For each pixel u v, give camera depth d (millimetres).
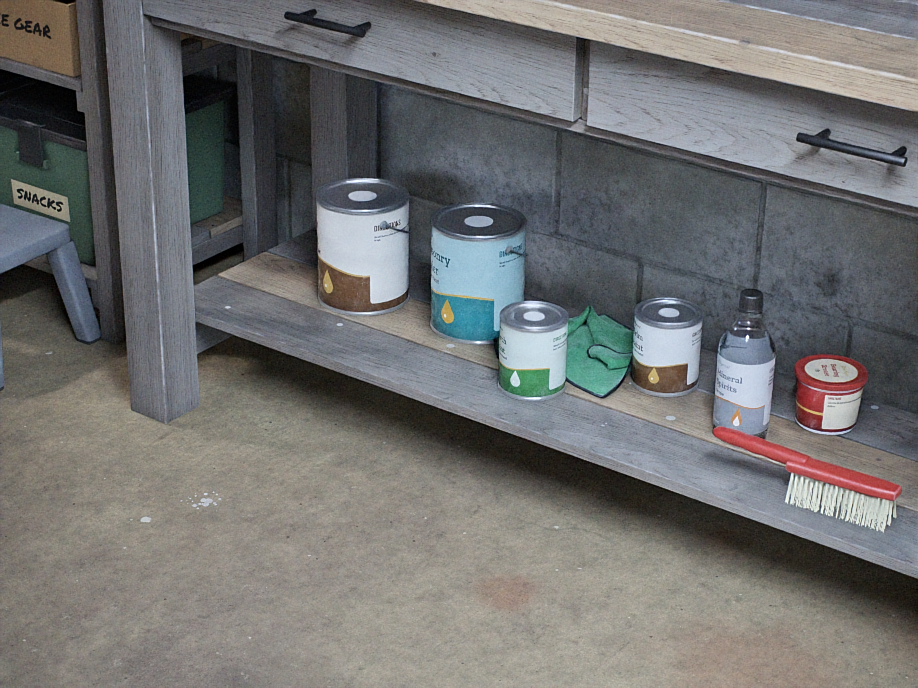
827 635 2833
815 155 2437
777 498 2823
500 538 3057
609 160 3426
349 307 3350
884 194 2400
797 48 2352
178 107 3183
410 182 3719
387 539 3051
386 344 3255
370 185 3385
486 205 3305
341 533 3065
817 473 2774
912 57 2326
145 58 3091
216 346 3648
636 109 2572
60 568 2967
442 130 3628
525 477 3227
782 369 3365
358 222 3278
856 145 2399
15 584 2927
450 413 3423
